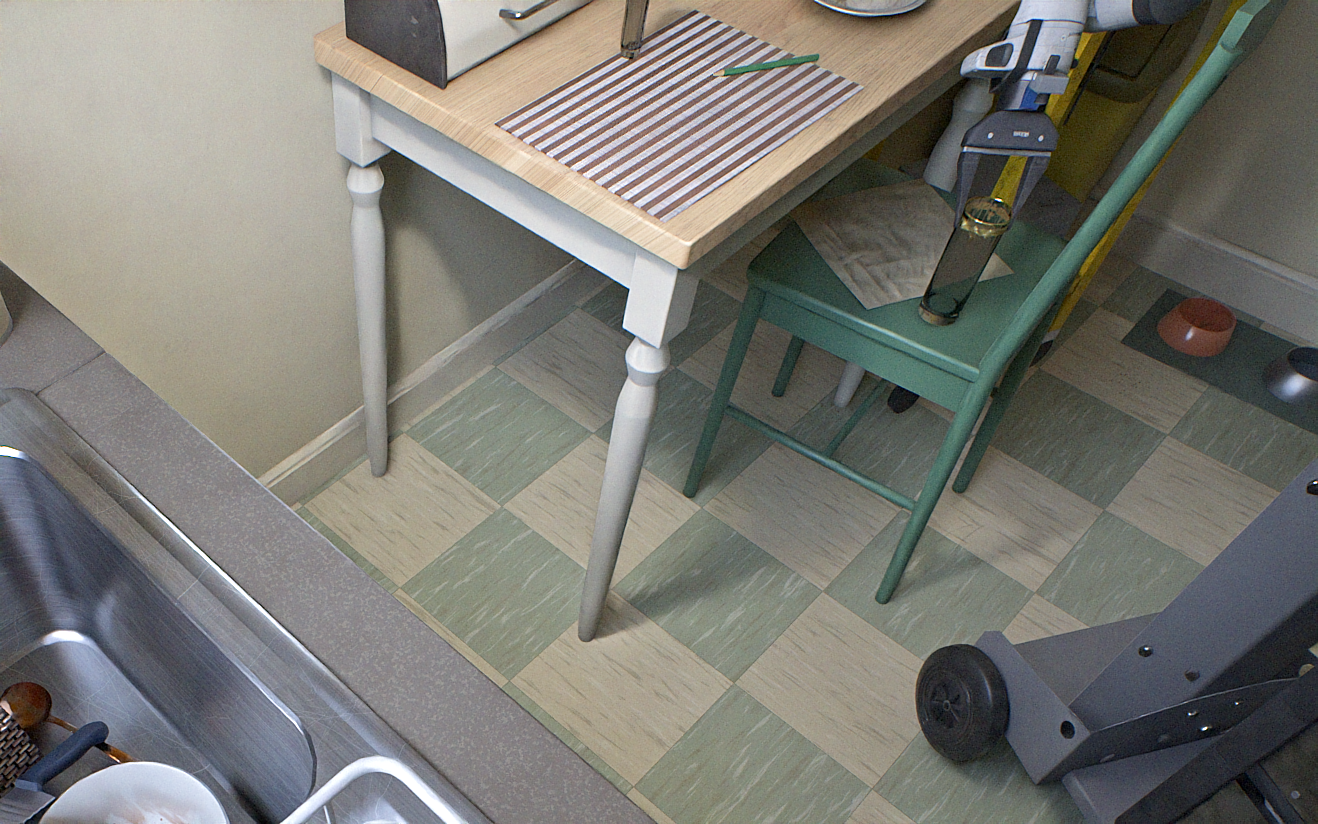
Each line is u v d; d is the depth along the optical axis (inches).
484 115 47.09
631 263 46.25
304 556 24.12
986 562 71.24
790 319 60.27
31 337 28.56
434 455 77.57
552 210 47.94
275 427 69.11
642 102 47.29
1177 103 42.19
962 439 57.69
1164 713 52.51
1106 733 52.90
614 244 46.34
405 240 67.17
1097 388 80.33
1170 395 79.74
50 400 27.16
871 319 56.79
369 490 75.76
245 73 50.93
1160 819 51.17
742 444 77.70
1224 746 46.88
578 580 70.94
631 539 72.84
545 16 50.49
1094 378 80.94
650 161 44.72
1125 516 73.25
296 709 21.76
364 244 59.82
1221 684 51.32
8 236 47.03
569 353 83.52
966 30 50.32
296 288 62.58
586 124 46.38
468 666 22.38
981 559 71.39
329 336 67.48
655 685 66.26
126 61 46.12
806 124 46.06
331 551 24.18
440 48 46.82
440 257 70.88
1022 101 48.47
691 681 66.38
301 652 22.45
